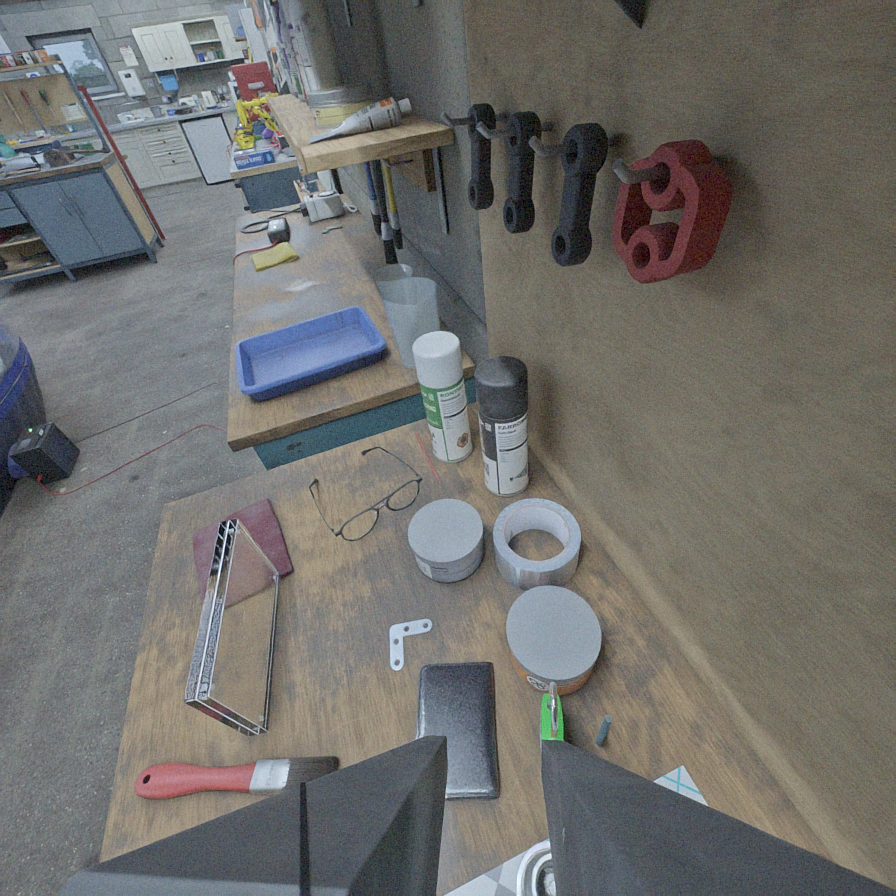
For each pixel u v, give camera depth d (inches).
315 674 19.22
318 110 29.60
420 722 16.85
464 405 25.47
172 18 234.17
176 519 26.78
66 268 166.91
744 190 9.54
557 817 3.43
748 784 14.97
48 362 122.92
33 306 156.36
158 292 152.38
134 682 19.87
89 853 43.55
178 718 18.56
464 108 22.95
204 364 112.06
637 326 14.30
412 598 21.29
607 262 14.72
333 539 24.36
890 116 6.95
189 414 96.67
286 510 26.30
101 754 49.83
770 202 9.10
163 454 87.60
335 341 40.26
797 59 7.88
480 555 21.81
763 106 8.65
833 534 10.10
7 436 81.66
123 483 82.69
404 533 24.11
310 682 19.01
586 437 20.10
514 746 16.51
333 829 1.98
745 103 8.95
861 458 8.99
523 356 24.09
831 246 8.30
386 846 1.98
